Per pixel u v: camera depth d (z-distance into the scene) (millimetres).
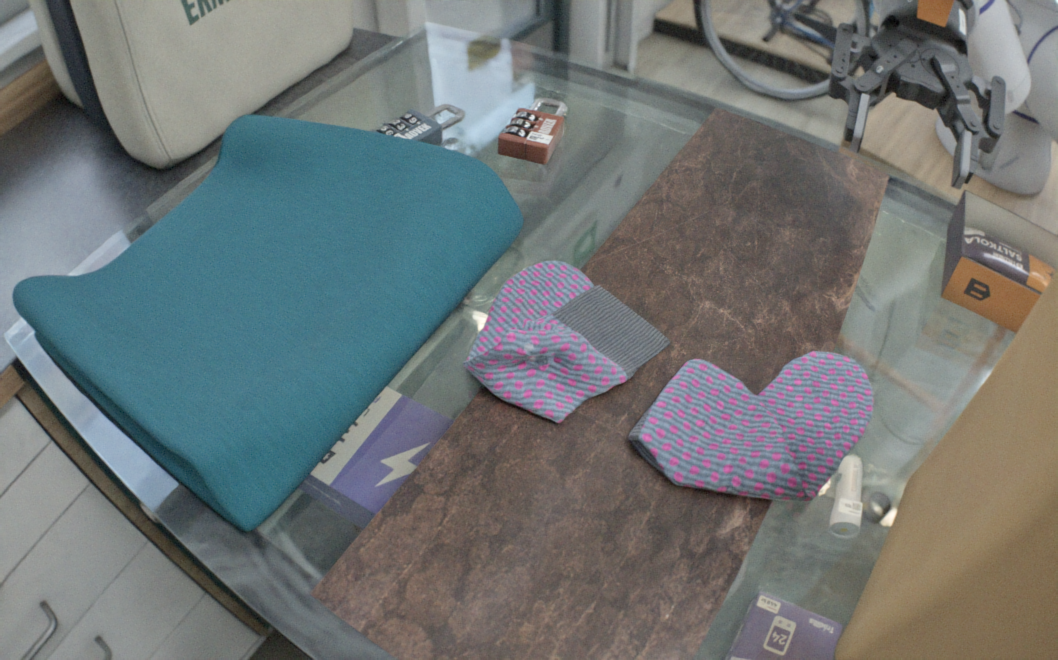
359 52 829
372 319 422
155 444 389
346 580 350
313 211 524
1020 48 487
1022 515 170
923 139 818
